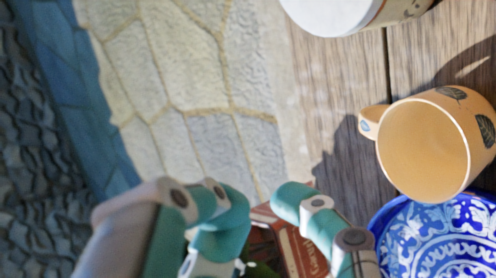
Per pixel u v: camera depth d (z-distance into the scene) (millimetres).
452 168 311
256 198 2063
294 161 722
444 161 317
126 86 2483
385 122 257
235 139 1969
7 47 3233
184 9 1817
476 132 233
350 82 363
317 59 376
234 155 2031
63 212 3700
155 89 2270
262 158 1891
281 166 1825
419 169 295
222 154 2098
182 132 2271
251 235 570
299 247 529
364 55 342
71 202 3746
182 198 86
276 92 679
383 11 224
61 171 3686
